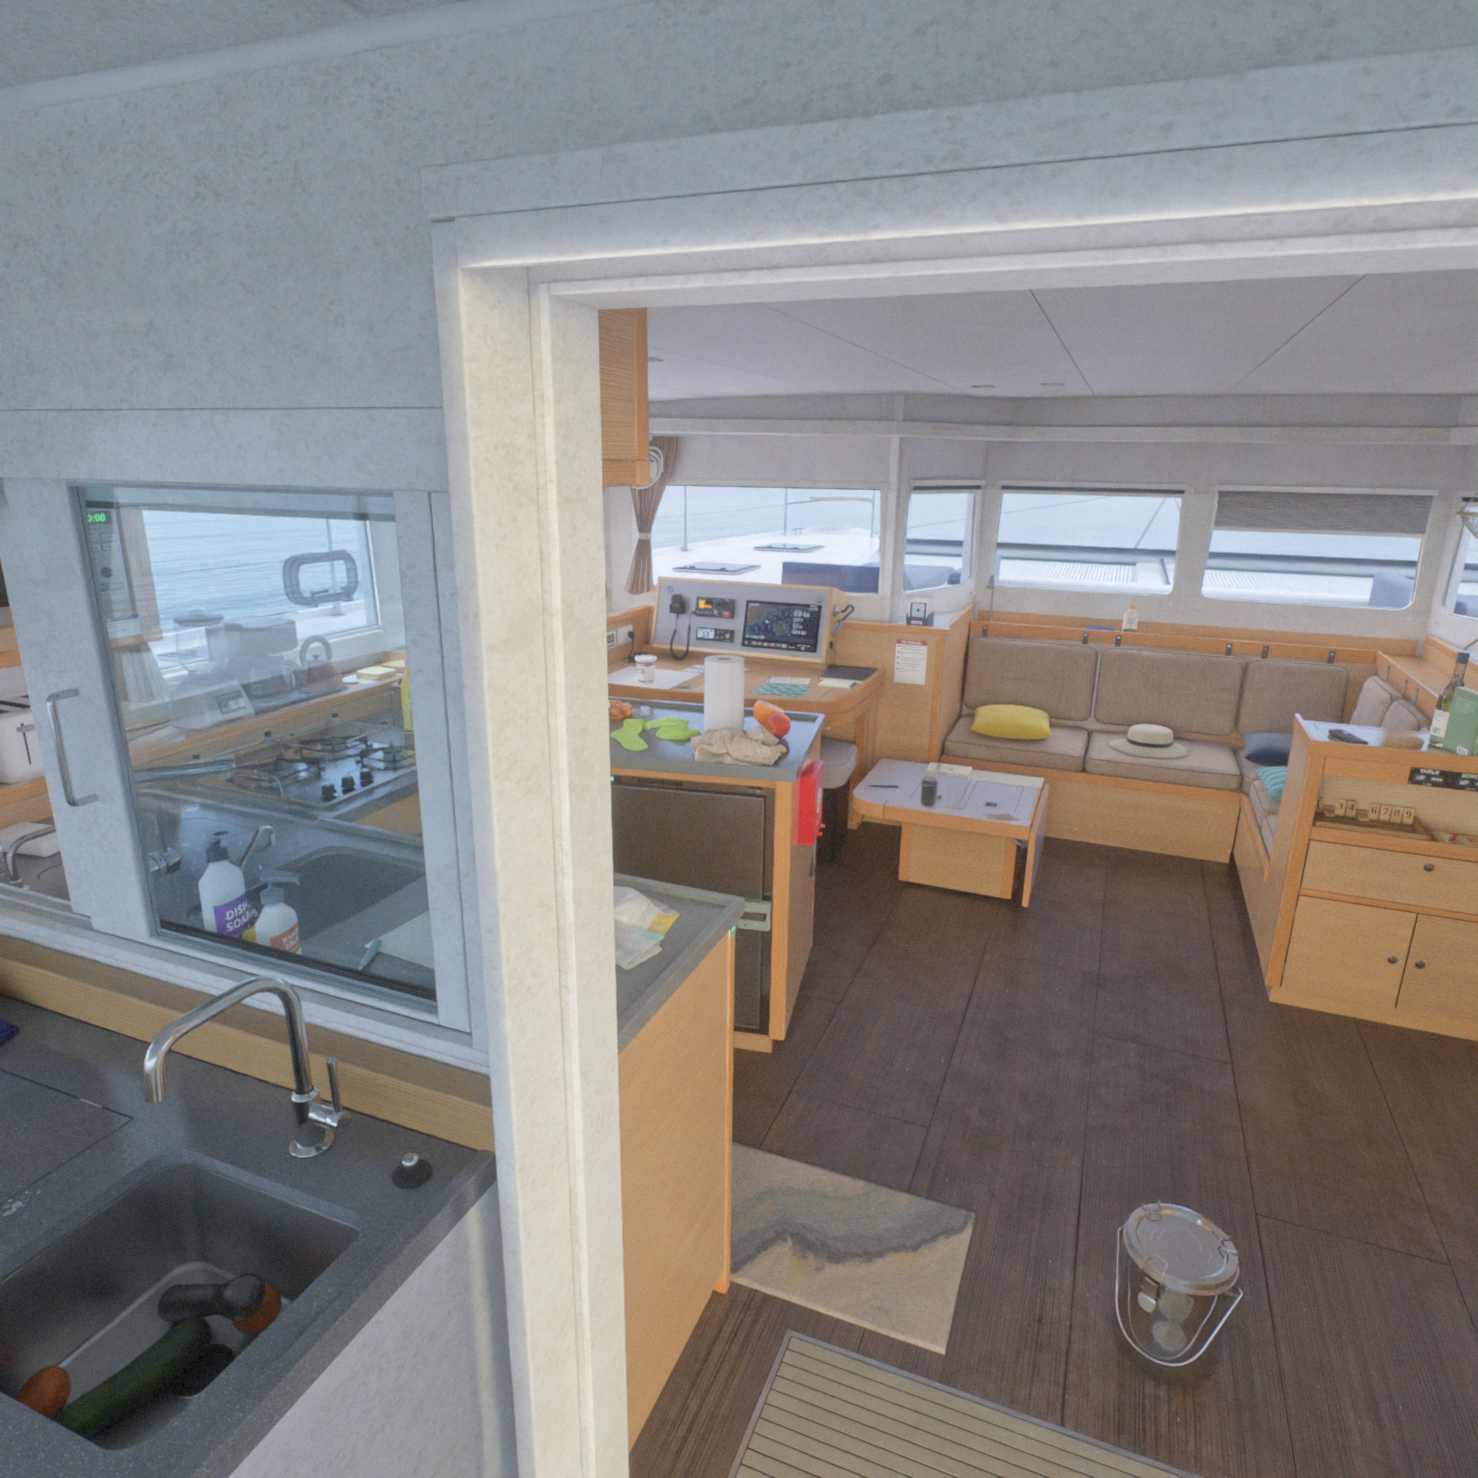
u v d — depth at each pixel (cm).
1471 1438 177.7
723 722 293.8
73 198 108.1
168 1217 117.1
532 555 95.6
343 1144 117.3
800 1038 297.7
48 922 150.3
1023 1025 306.6
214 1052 131.1
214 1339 109.5
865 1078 278.9
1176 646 476.1
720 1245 199.0
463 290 81.5
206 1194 116.8
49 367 116.5
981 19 71.0
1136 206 61.2
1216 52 66.4
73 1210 106.4
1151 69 68.0
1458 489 427.9
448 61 87.3
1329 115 56.5
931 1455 173.1
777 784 260.7
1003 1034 301.6
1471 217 63.6
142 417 112.9
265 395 105.2
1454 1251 220.4
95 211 107.4
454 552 88.6
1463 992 295.9
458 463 85.9
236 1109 123.2
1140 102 59.7
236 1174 113.6
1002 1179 240.3
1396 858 293.2
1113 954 352.3
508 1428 125.9
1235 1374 189.5
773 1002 280.0
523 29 84.0
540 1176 112.2
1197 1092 275.1
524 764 98.8
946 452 472.4
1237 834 422.4
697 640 471.9
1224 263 70.3
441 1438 111.5
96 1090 126.4
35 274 113.3
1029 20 69.9
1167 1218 195.1
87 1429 97.1
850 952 350.6
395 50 89.0
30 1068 130.7
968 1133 256.6
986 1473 170.2
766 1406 181.6
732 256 82.4
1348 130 56.4
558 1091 113.8
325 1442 92.8
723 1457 172.1
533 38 83.9
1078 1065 286.6
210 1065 132.0
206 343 106.4
